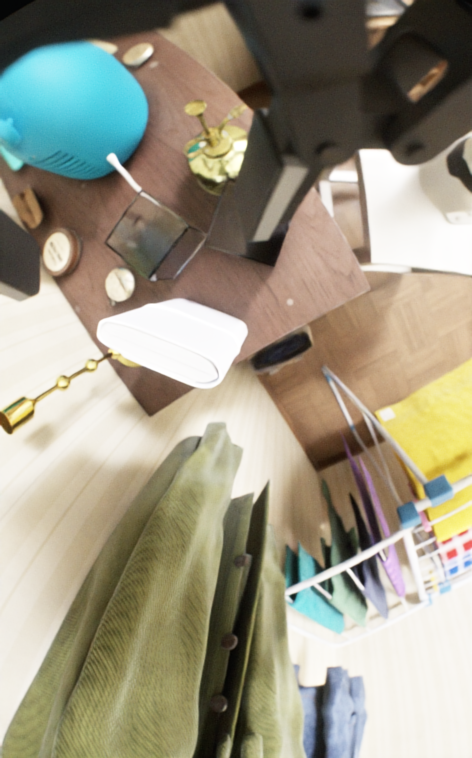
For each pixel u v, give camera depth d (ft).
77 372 0.815
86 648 0.311
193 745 0.205
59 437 0.854
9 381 0.718
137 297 1.095
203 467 0.847
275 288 1.029
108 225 0.929
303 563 1.570
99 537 0.815
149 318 0.688
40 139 0.360
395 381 3.789
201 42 0.826
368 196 1.165
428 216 1.144
